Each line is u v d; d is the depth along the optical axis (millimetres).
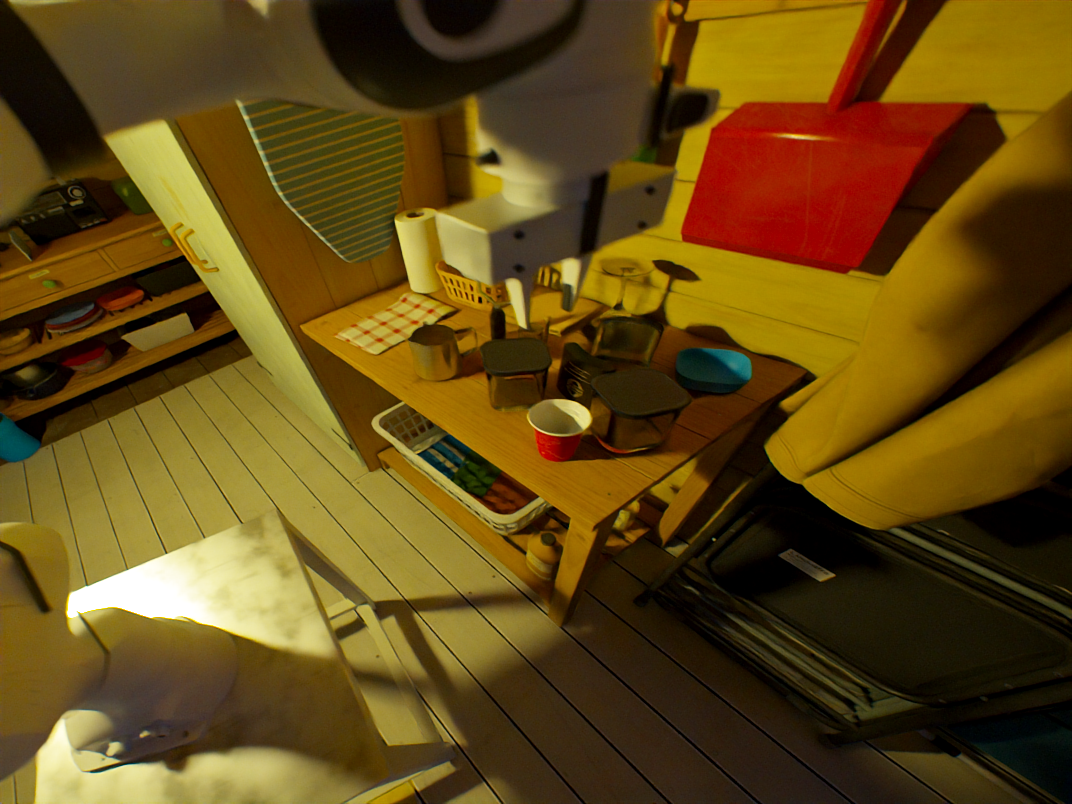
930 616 712
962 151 479
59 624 400
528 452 718
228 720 581
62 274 1946
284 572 725
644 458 673
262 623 669
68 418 2391
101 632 466
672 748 1015
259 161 862
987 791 890
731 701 1059
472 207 300
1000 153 352
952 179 497
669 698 1083
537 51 187
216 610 696
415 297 1112
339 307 1179
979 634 672
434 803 1013
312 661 618
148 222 2019
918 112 464
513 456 718
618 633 1204
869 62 465
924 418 466
